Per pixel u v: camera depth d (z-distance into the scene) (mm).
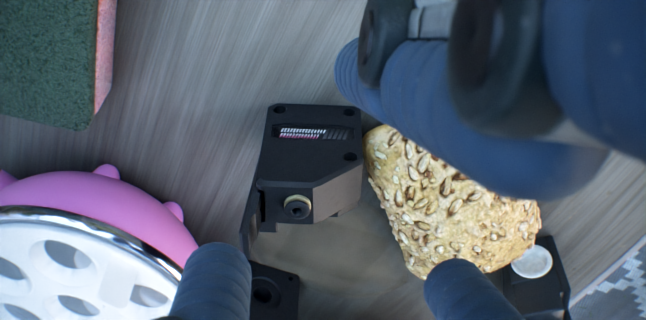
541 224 298
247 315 104
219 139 265
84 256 264
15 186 238
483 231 241
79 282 247
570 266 323
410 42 70
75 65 201
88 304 293
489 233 242
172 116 256
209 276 107
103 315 268
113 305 215
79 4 184
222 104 251
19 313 297
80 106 213
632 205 288
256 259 321
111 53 227
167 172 280
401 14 74
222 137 264
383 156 244
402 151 241
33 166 280
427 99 53
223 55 235
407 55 66
